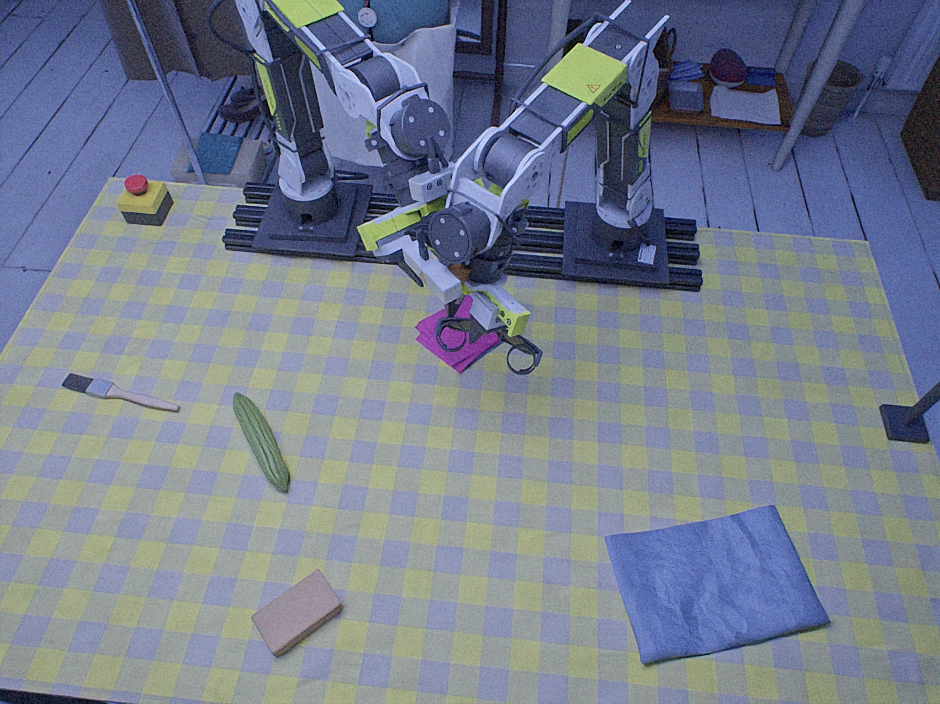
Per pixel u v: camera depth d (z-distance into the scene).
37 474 0.995
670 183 2.667
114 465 1.006
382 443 1.034
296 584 0.885
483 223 0.747
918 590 0.921
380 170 2.681
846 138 2.848
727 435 1.053
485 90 2.998
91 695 0.830
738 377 1.115
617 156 1.014
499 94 2.806
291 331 1.153
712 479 1.010
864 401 1.093
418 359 1.125
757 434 1.055
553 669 0.856
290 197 1.179
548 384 1.101
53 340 1.134
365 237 0.842
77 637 0.868
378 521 0.963
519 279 1.230
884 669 0.863
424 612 0.893
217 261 1.242
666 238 1.292
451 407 1.073
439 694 0.837
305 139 1.091
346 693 0.836
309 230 1.214
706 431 1.056
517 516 0.971
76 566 0.919
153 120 2.835
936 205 2.620
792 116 2.547
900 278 2.400
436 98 1.877
